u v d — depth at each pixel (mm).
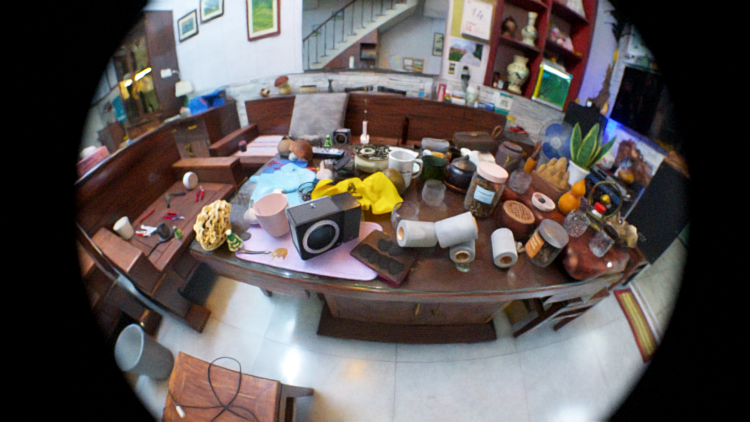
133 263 331
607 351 522
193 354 518
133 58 826
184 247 583
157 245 525
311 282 379
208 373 274
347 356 679
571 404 391
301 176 620
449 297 377
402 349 717
